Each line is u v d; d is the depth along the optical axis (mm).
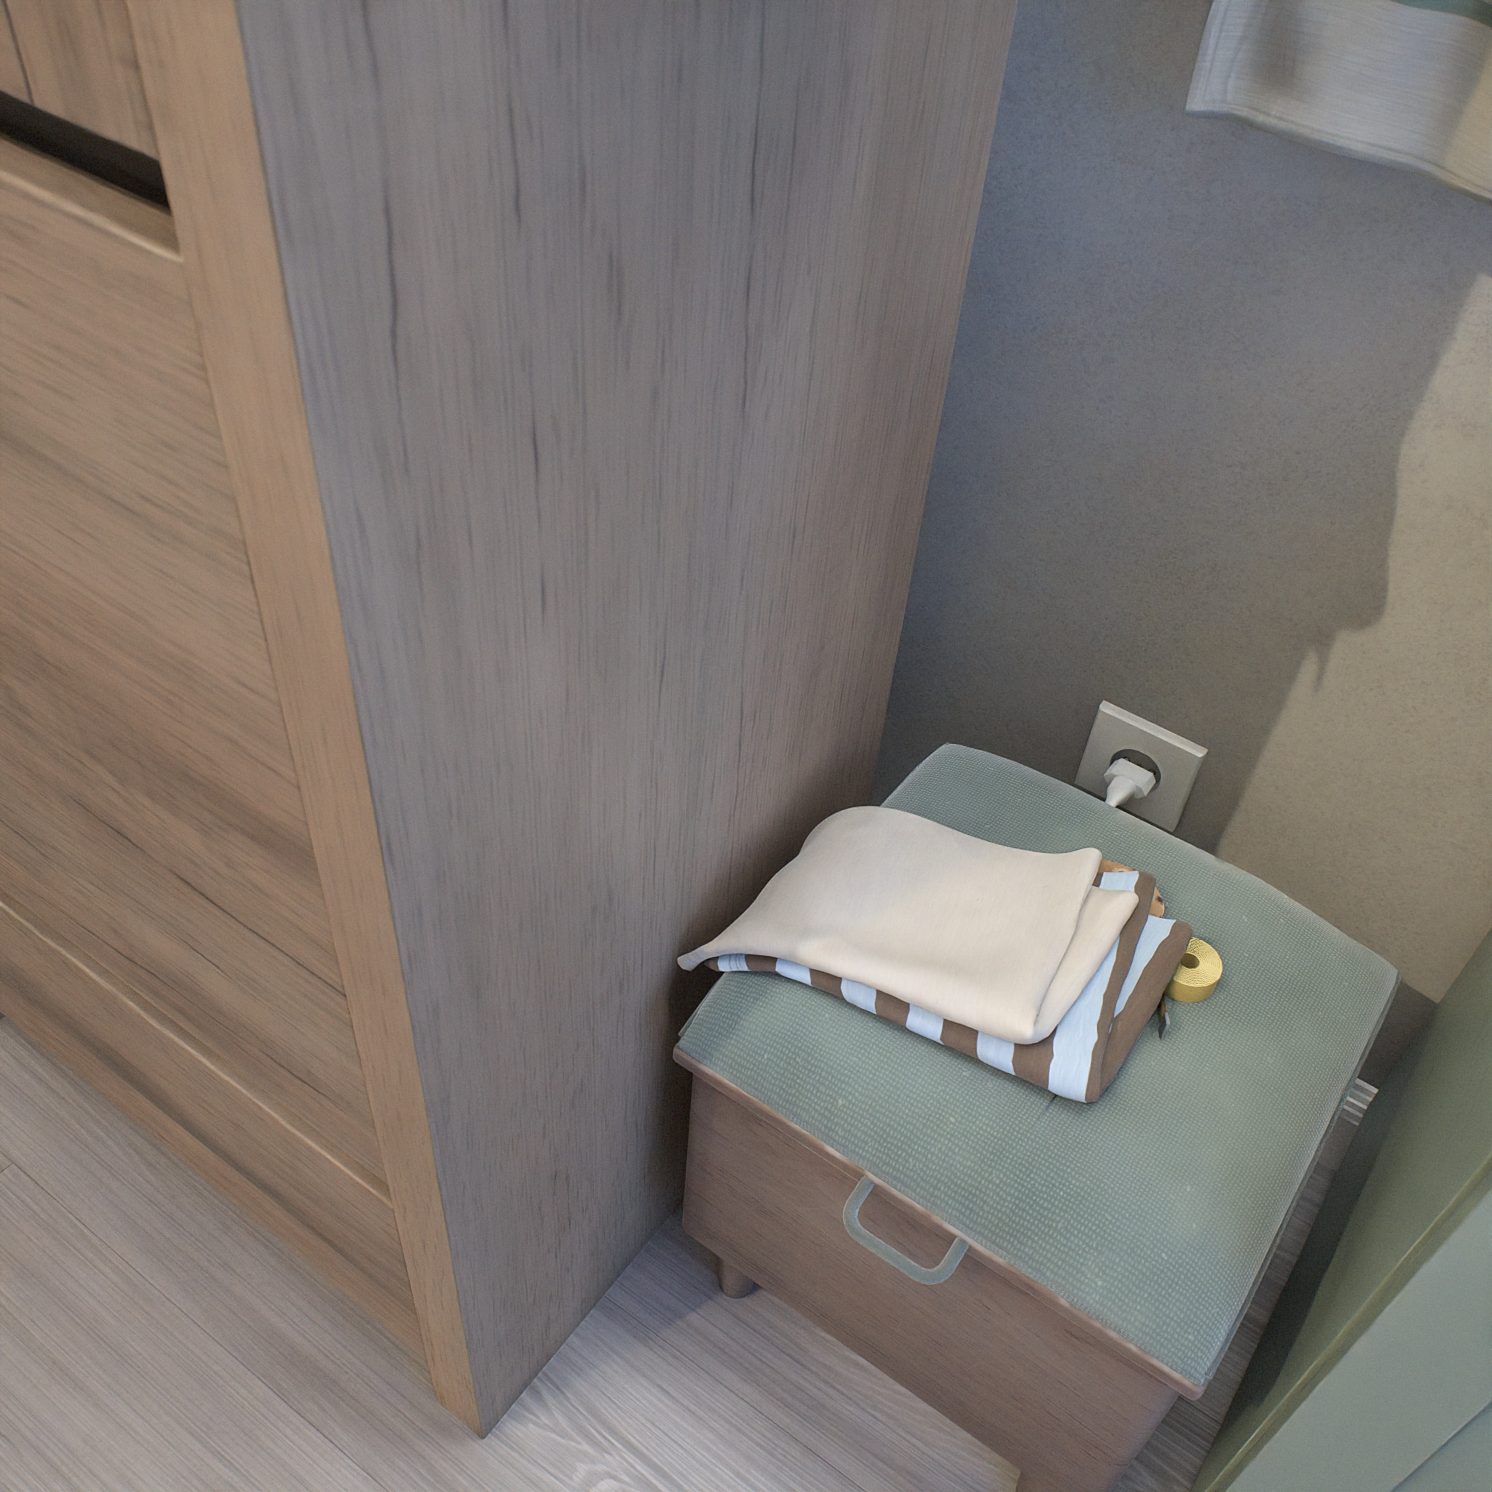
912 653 1162
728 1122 868
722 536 669
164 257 422
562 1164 872
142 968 843
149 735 635
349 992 660
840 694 898
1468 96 657
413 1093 685
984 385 980
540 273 476
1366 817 995
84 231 439
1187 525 949
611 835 718
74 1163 1116
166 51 364
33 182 445
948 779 952
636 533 603
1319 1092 804
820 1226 874
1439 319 786
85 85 397
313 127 374
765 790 867
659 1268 1088
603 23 446
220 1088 890
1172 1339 718
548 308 487
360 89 381
